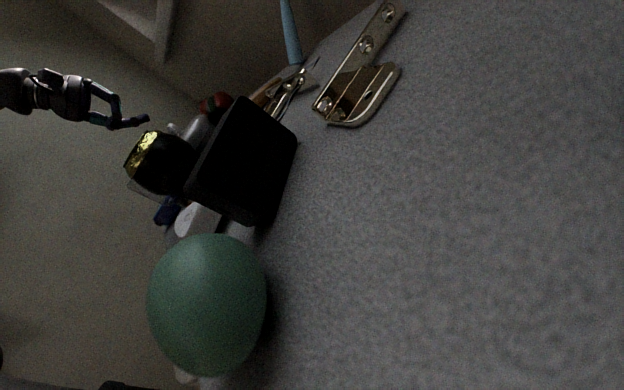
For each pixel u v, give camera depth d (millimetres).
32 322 741
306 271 129
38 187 739
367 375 80
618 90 63
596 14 76
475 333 64
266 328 130
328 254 123
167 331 97
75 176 787
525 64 91
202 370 94
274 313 131
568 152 67
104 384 252
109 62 813
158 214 486
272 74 576
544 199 66
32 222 735
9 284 710
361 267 104
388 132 135
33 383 207
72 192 785
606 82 66
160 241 929
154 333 104
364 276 101
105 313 847
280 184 195
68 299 790
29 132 719
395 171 117
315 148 191
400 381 71
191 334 94
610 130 61
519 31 100
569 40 81
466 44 121
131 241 880
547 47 86
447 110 110
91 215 815
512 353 56
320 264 124
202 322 96
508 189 75
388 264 95
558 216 62
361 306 95
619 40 67
